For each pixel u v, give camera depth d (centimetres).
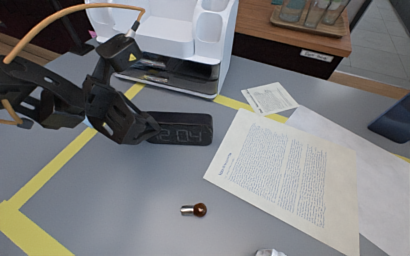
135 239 28.4
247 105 47.4
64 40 142.3
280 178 35.0
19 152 37.5
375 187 34.3
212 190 33.4
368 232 29.6
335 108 47.4
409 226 30.2
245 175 35.3
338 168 36.6
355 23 163.4
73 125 22.0
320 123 44.0
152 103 47.2
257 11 84.9
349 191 33.7
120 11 40.5
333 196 33.0
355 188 34.1
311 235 29.0
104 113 25.8
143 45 39.4
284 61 78.3
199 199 32.4
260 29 73.1
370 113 46.5
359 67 210.6
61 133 40.7
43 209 30.8
